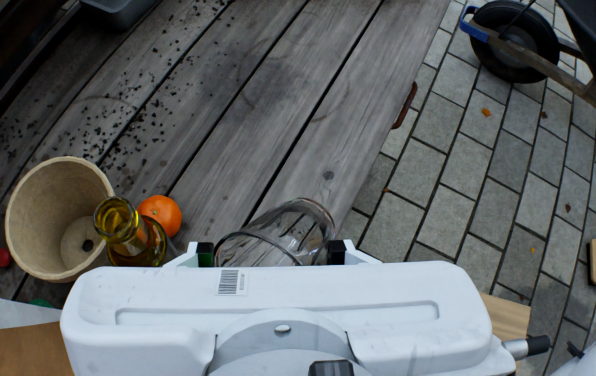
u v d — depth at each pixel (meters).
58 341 0.461
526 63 1.598
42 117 0.582
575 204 1.619
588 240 1.560
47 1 0.601
